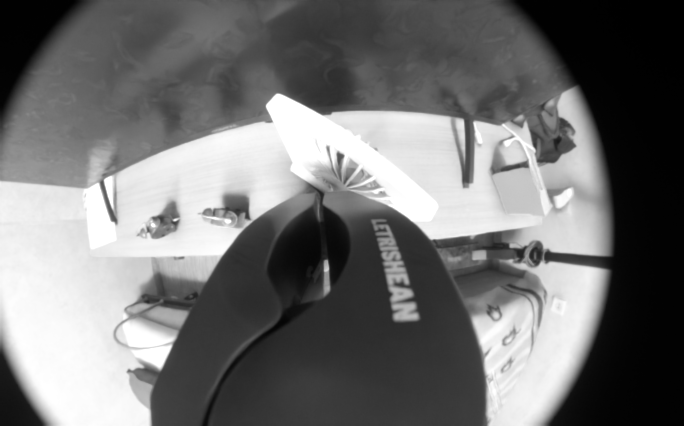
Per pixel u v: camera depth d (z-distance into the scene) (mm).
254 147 298
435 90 145
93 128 127
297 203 84
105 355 586
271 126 291
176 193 324
